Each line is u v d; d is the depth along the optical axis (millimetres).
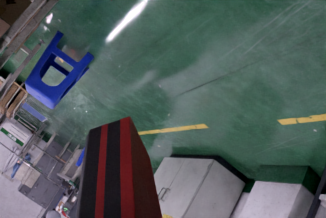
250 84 1631
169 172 3197
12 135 6698
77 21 2029
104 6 1716
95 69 2578
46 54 2261
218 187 2718
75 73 2313
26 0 1909
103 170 78
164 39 1697
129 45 1950
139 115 2974
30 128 8863
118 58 2184
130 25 1750
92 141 91
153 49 1844
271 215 2039
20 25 1362
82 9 1864
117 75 2445
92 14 1856
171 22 1539
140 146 98
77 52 2473
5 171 8556
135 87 2460
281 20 1158
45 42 2659
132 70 2231
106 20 1834
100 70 2540
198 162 2880
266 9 1154
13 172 8600
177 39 1636
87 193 72
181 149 3190
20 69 2550
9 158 8469
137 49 1941
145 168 93
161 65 1956
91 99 3360
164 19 1547
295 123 1703
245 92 1719
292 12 1094
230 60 1550
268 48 1331
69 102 4002
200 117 2304
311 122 1610
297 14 1089
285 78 1435
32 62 3393
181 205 2641
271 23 1200
